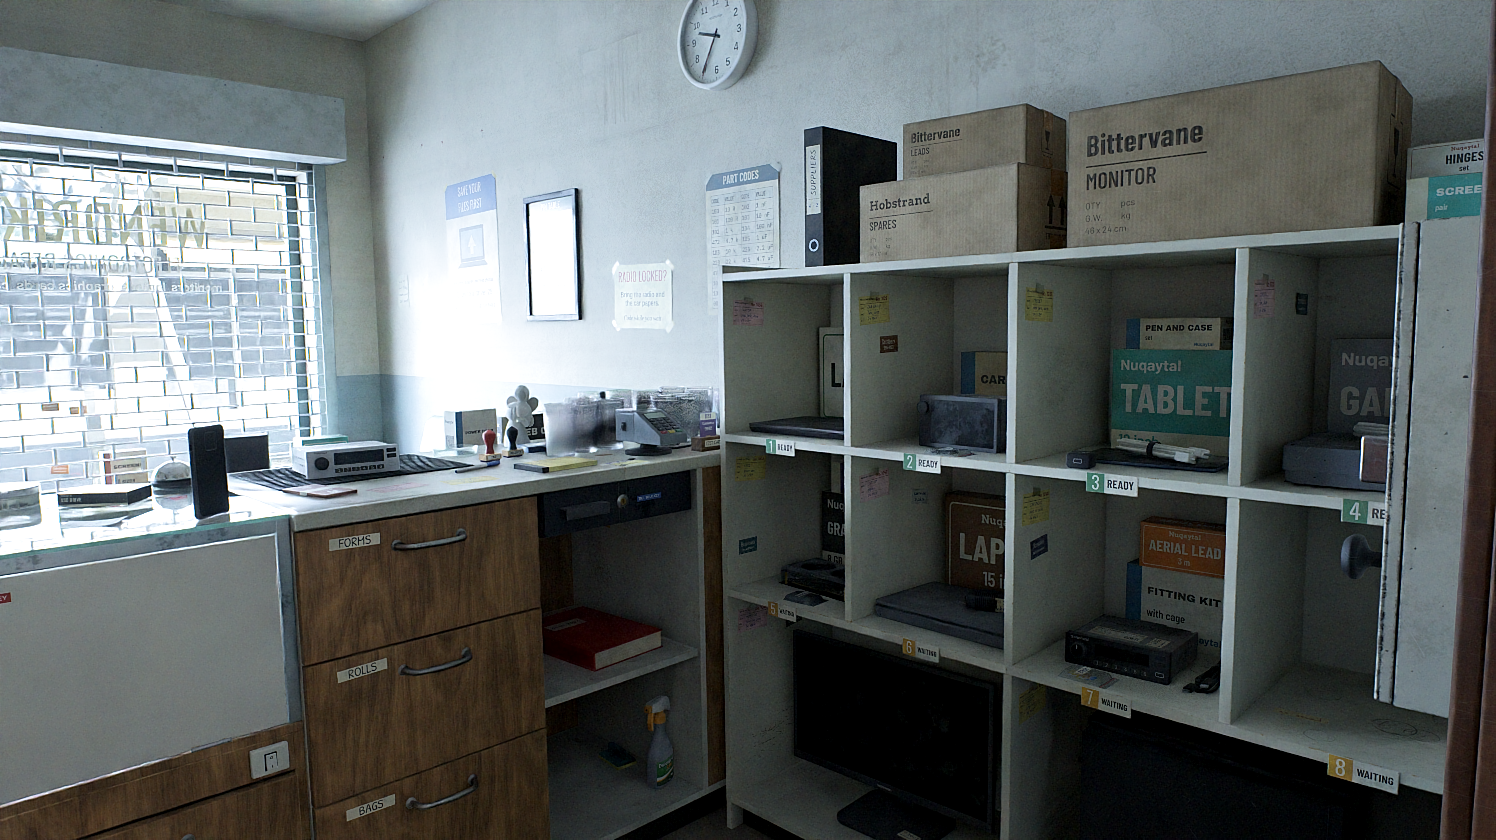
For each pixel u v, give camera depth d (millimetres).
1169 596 1804
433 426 3909
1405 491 679
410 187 4191
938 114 2213
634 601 2446
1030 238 1738
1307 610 1707
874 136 2350
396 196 4299
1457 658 416
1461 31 1498
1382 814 1644
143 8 3789
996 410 1801
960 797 1987
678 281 2931
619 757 2438
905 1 2253
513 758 1893
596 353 3274
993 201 1738
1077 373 1835
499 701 1862
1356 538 687
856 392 1954
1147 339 1791
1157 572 1818
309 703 1597
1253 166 1416
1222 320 1691
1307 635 1710
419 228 4159
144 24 3796
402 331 4364
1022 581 1728
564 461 2067
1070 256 1572
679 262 2920
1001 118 1780
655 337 3034
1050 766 1857
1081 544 1894
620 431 2276
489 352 3803
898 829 2116
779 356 2337
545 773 1950
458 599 1786
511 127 3552
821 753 2250
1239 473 1411
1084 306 1840
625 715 2517
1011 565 1703
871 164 2179
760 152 2636
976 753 1951
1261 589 1520
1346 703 1520
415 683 1733
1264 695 1560
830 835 2119
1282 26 1682
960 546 2148
